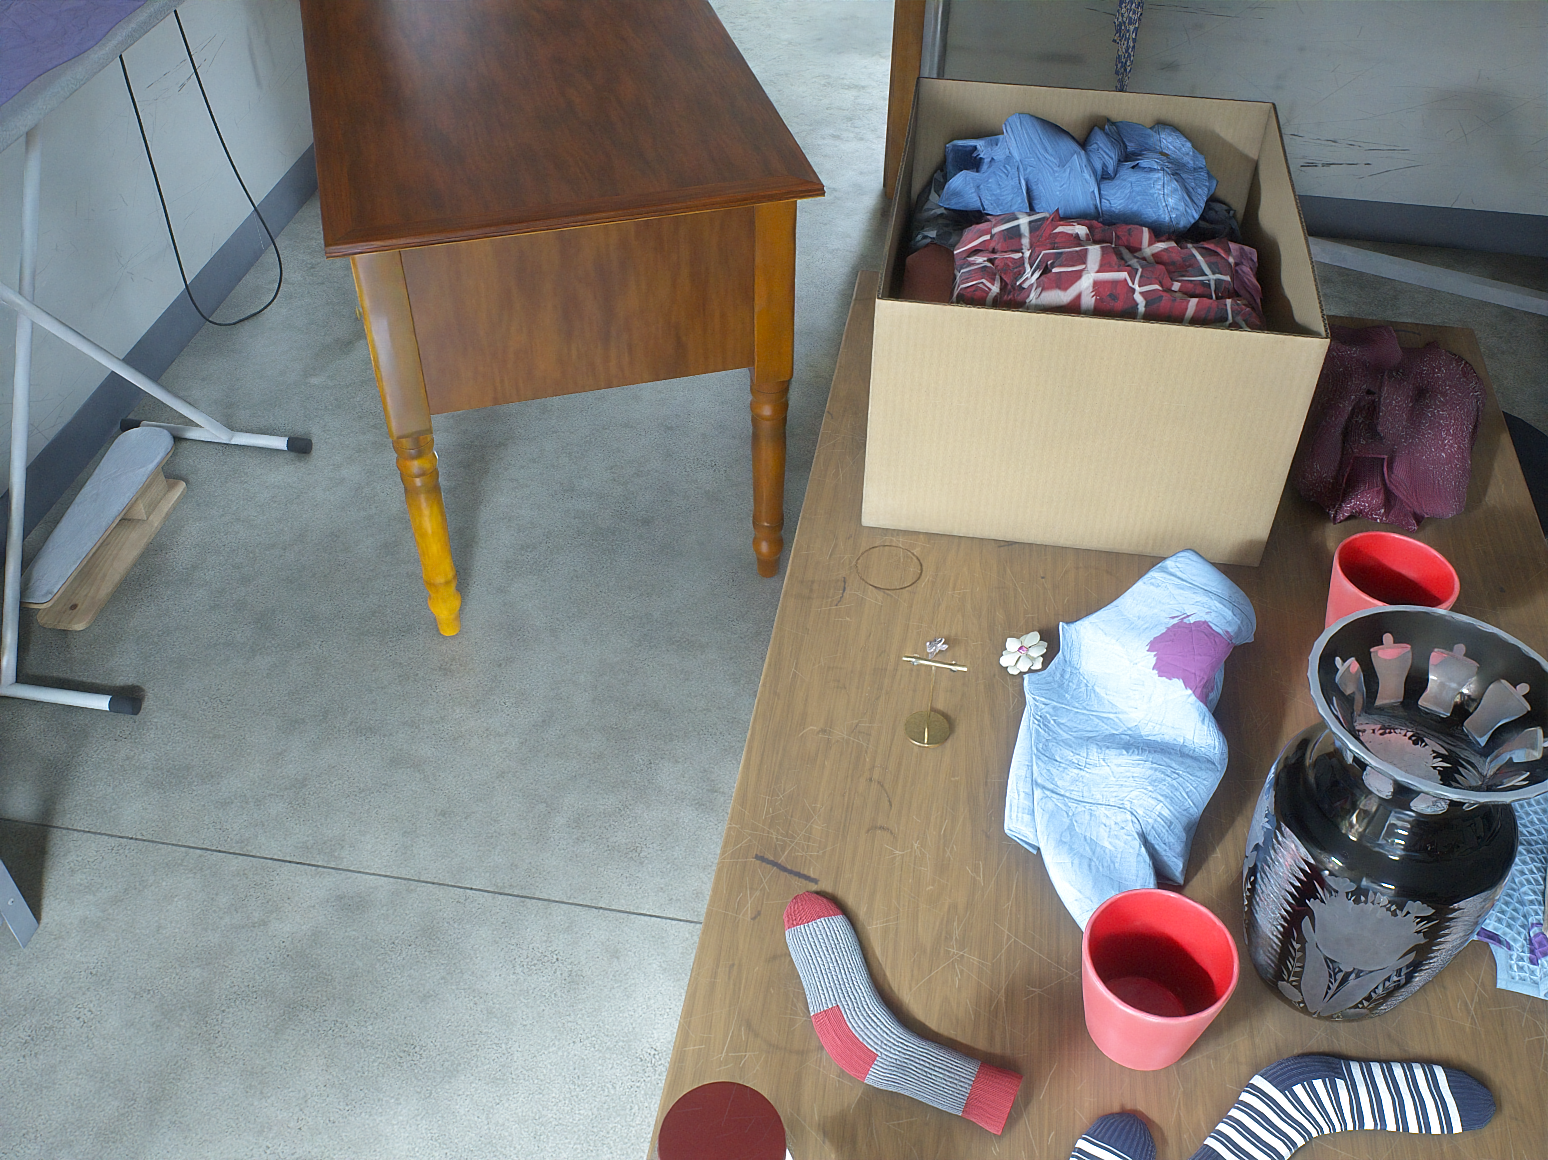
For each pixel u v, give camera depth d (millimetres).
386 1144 1791
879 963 1117
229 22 3094
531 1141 1796
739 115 2177
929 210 1641
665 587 2533
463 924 2024
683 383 2984
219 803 2175
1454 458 1538
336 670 2379
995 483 1431
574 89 2237
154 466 2596
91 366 2754
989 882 1173
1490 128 3227
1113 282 1376
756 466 2385
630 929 2021
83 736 2269
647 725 2298
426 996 1941
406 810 2169
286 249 3358
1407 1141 1017
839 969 1100
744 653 2417
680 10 2469
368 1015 1920
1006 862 1188
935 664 1230
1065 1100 1036
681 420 2891
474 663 2394
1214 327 1286
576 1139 1798
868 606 1408
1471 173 3301
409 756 2246
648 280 2082
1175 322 1364
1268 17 3147
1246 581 1440
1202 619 1281
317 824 2149
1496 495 1544
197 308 2992
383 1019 1916
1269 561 1462
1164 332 1292
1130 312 1369
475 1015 1921
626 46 2357
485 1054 1880
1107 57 3261
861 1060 1045
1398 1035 1077
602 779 2217
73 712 2305
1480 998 1100
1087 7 3195
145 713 2305
